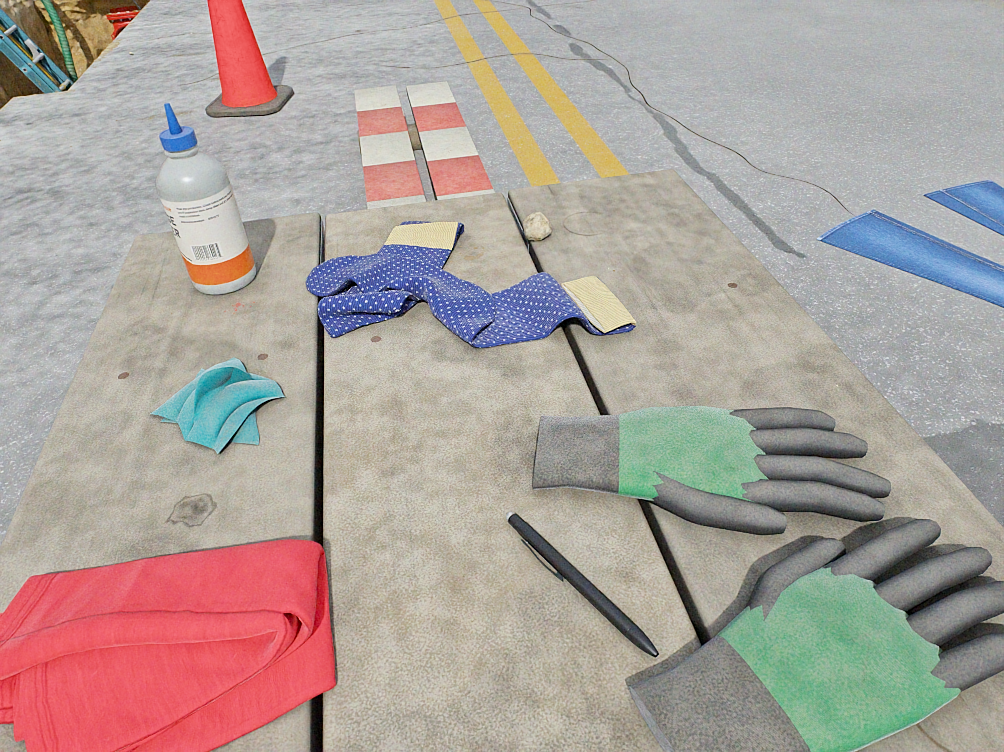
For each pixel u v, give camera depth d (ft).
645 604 1.472
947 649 1.303
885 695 1.214
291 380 2.094
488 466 1.793
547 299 2.219
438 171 8.256
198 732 1.286
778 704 1.225
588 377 2.095
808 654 1.270
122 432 1.953
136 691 1.298
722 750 1.180
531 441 1.854
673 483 1.610
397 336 2.240
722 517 1.559
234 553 1.497
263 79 11.714
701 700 1.244
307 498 1.738
